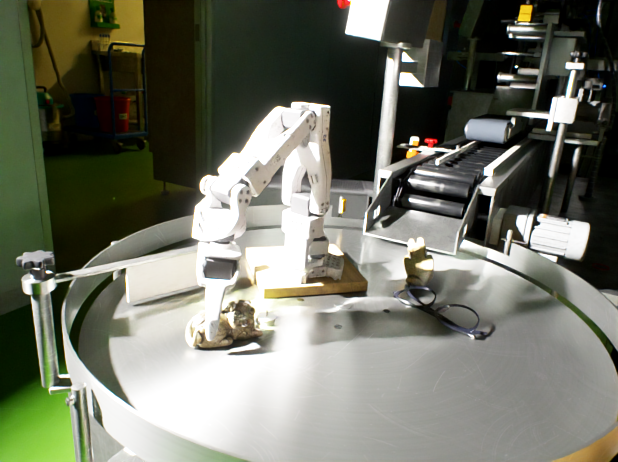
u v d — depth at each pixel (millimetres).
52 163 4013
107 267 615
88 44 4956
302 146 653
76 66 4891
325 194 654
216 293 551
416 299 704
